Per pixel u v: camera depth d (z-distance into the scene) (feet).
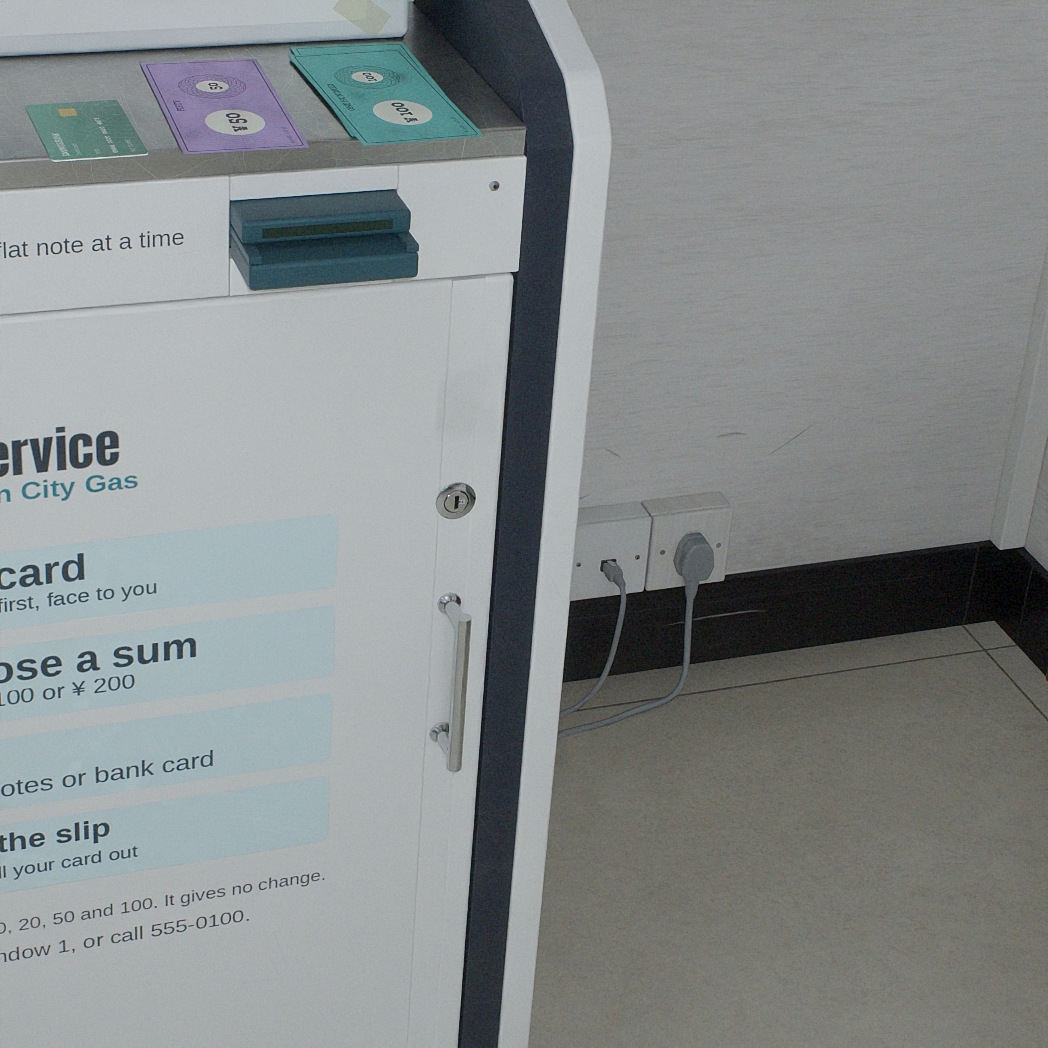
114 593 4.749
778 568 7.947
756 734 7.668
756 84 6.979
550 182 4.615
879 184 7.307
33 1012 5.231
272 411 4.660
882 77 7.114
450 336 4.711
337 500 4.817
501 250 4.650
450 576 5.012
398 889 5.412
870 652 8.139
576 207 4.658
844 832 7.250
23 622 4.711
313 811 5.209
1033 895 7.047
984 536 8.202
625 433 7.461
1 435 4.486
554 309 4.767
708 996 6.561
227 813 5.131
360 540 4.887
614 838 7.145
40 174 4.255
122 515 4.665
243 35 4.801
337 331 4.618
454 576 5.015
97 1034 5.327
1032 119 7.378
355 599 4.958
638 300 7.224
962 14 7.097
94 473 4.596
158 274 4.427
